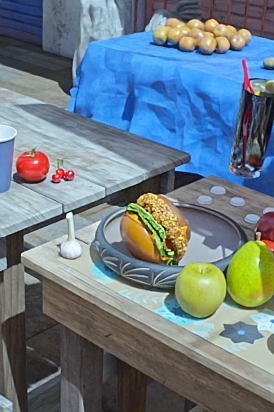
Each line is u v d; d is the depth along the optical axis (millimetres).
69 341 1337
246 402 1048
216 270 1120
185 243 1202
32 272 2169
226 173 2762
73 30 5423
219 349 1068
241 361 1044
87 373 1354
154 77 2884
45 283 1298
